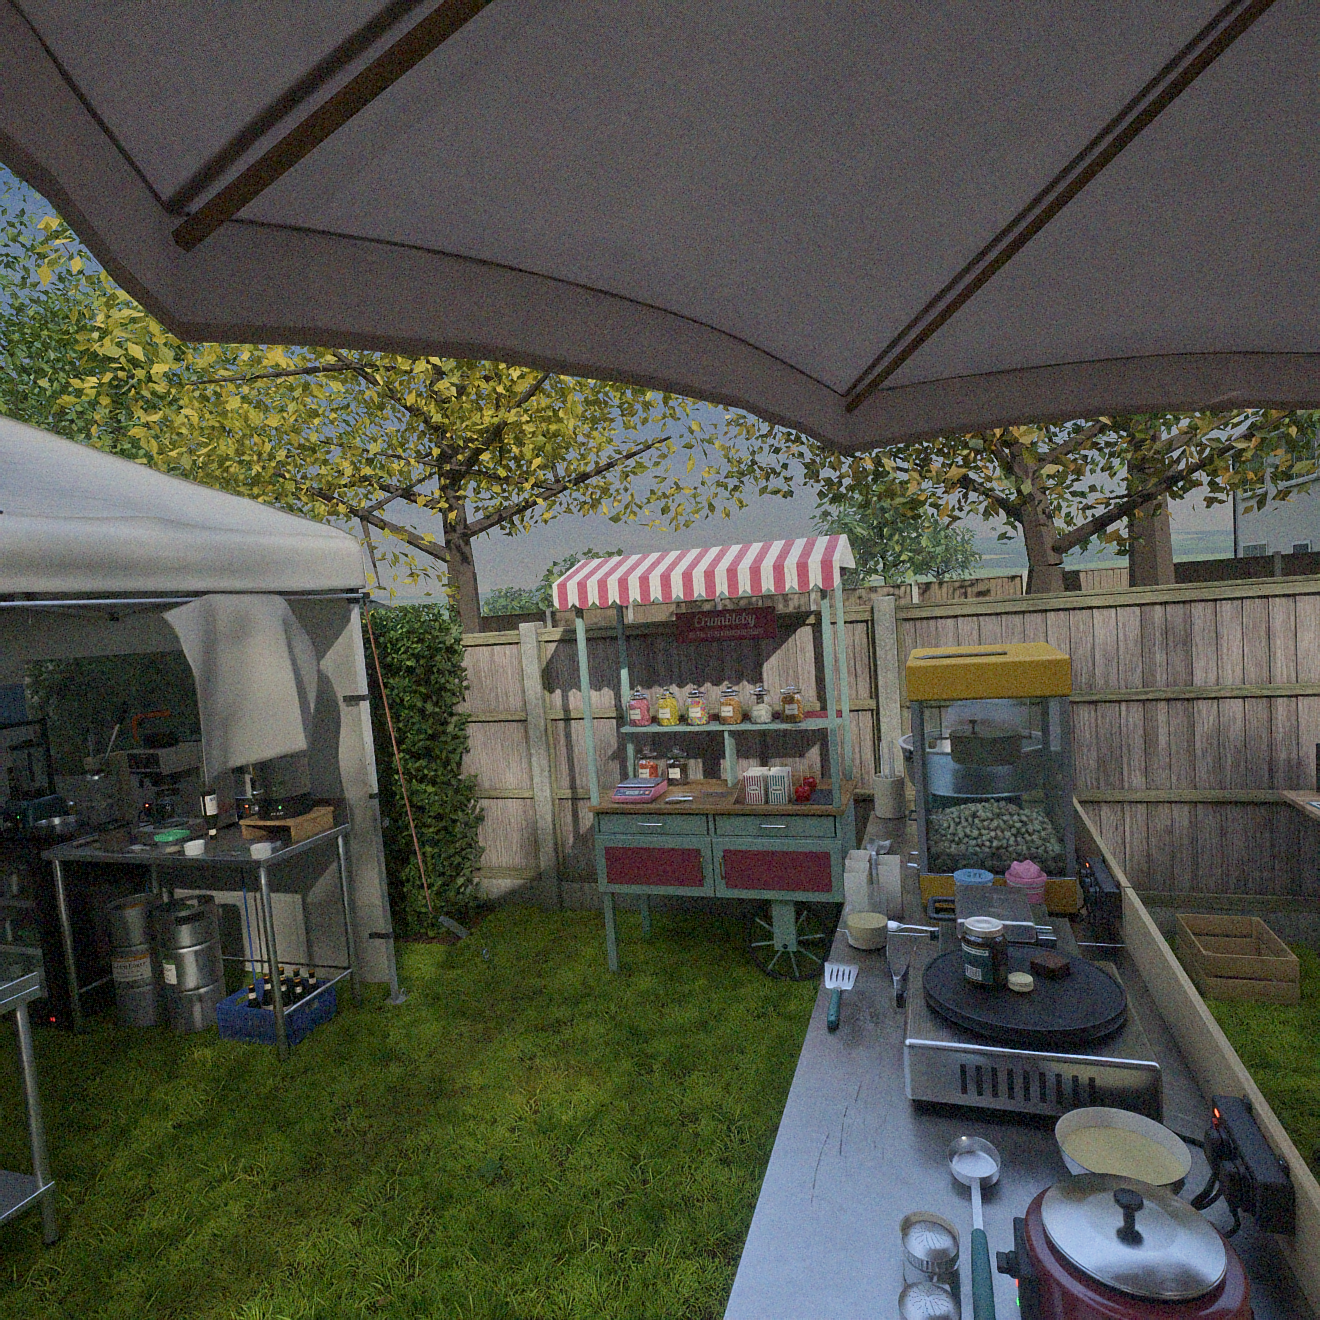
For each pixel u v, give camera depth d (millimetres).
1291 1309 1028
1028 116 835
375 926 3970
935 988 1593
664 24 601
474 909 4952
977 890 2051
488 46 570
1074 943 1891
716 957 4078
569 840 4882
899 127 783
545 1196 2508
